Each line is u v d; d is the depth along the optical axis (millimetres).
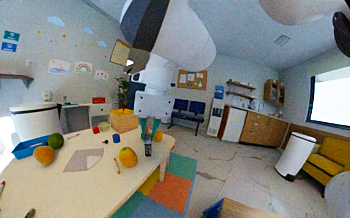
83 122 724
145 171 192
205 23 694
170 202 326
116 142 293
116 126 392
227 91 1539
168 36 53
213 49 85
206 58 95
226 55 1461
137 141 359
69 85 409
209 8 360
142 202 288
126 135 391
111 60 946
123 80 4615
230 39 851
